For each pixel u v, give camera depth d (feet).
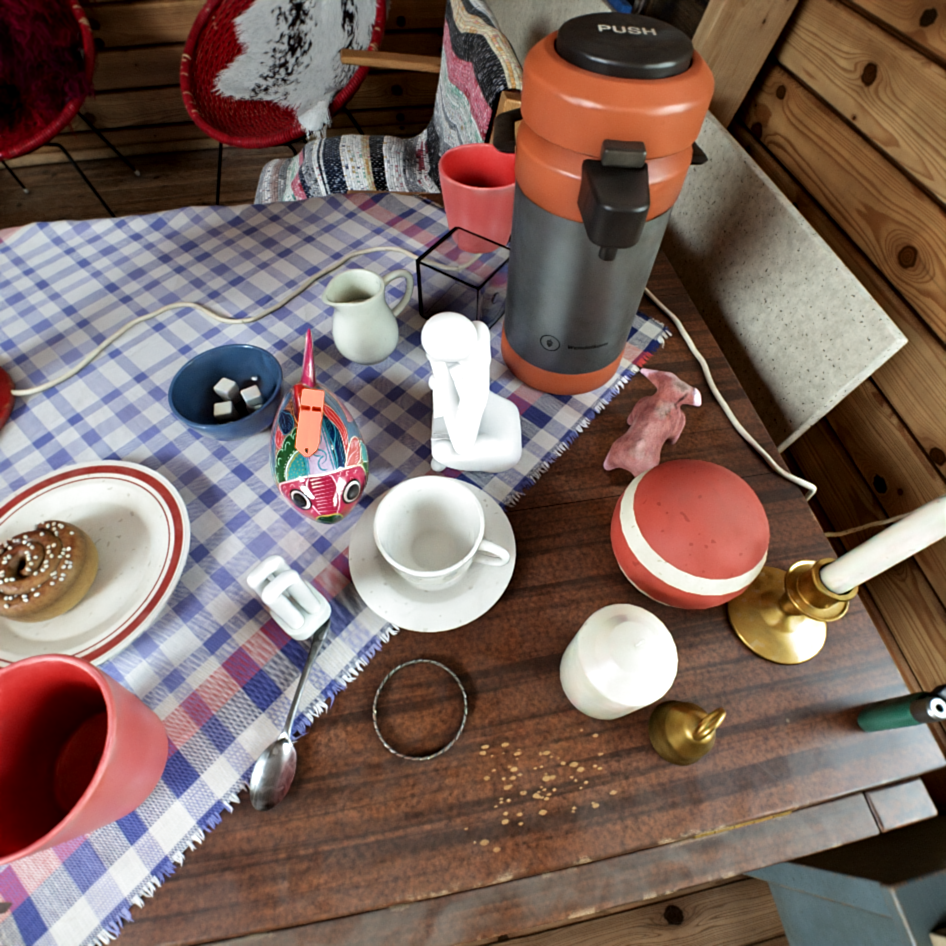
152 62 6.258
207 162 7.025
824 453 3.570
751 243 2.165
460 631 1.338
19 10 4.986
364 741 1.194
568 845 1.098
